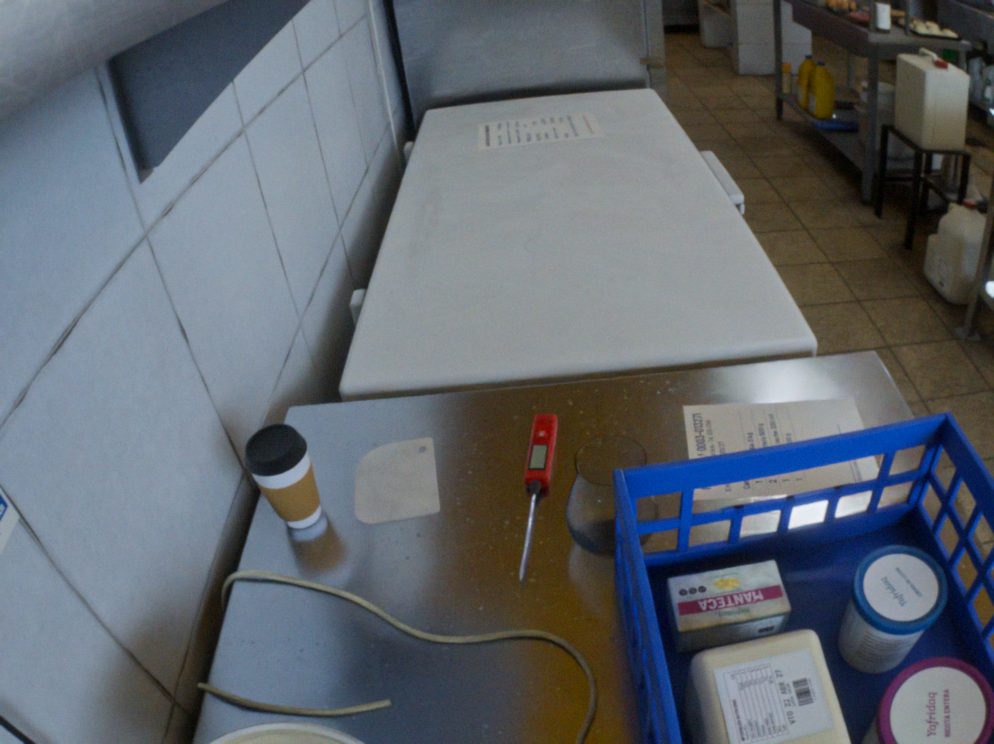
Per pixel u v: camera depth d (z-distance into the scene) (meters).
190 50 0.586
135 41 0.170
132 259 0.635
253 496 0.871
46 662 0.418
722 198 1.321
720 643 0.554
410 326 1.086
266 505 0.778
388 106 1.852
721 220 1.247
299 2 0.565
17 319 0.454
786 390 0.823
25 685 0.385
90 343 0.555
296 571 0.696
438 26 1.941
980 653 0.462
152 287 0.672
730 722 0.410
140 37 0.173
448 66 2.014
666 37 6.445
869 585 0.486
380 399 0.913
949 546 0.593
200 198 0.792
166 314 0.699
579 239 1.244
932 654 0.496
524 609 0.631
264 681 0.587
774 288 1.049
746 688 0.429
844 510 0.662
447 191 1.491
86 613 0.487
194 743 0.531
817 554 0.616
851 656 0.505
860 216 3.040
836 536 0.619
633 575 0.483
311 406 0.916
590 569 0.659
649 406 0.836
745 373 0.860
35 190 0.478
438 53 1.990
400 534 0.724
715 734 0.408
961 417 1.916
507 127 1.794
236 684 0.585
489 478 0.775
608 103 1.882
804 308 2.501
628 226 1.264
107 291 0.588
